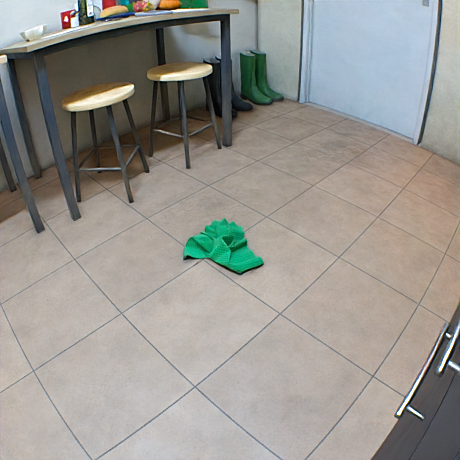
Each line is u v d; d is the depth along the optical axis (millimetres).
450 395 315
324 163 1693
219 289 1076
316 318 978
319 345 906
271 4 2131
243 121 2130
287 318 983
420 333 904
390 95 1949
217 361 881
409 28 1587
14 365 837
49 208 1446
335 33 1982
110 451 674
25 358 860
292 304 1023
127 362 875
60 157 1186
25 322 962
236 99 2280
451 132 1705
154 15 1145
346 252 1190
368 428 702
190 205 1423
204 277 1116
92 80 1697
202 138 1934
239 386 822
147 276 1122
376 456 487
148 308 1021
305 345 909
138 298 1051
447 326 476
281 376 839
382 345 888
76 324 967
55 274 1129
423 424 347
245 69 2321
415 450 295
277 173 1612
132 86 1285
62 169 1216
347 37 1937
